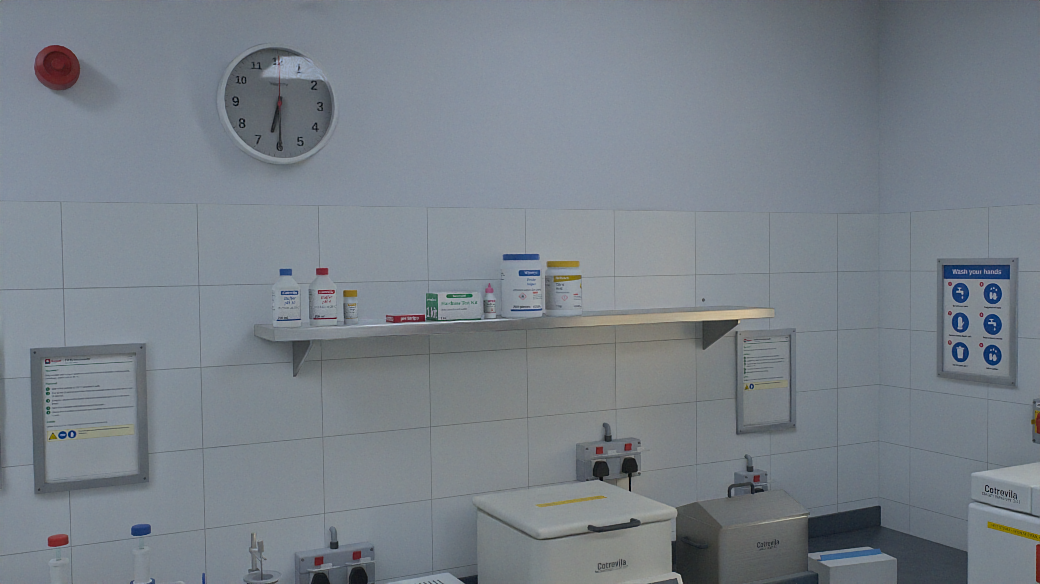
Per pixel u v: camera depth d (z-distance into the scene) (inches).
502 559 95.45
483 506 99.10
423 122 103.96
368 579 100.43
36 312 87.47
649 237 117.33
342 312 100.31
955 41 123.00
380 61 101.61
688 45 119.39
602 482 107.15
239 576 96.25
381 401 102.47
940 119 125.32
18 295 86.78
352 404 101.05
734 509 102.63
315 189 98.85
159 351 92.31
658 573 94.87
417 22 103.36
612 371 115.44
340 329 91.51
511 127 108.72
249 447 96.37
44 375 87.72
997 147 118.15
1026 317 115.18
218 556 95.28
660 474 118.98
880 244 134.42
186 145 93.08
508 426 109.35
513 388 109.51
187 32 92.85
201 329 94.00
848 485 133.27
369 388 101.84
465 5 105.81
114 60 90.00
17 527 87.23
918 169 128.60
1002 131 117.49
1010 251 116.81
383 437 102.68
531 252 110.10
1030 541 90.93
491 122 107.59
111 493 90.71
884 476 134.92
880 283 134.61
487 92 107.27
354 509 101.44
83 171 89.06
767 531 101.77
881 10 133.34
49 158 87.77
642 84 116.49
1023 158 115.13
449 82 105.20
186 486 93.74
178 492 93.42
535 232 110.26
